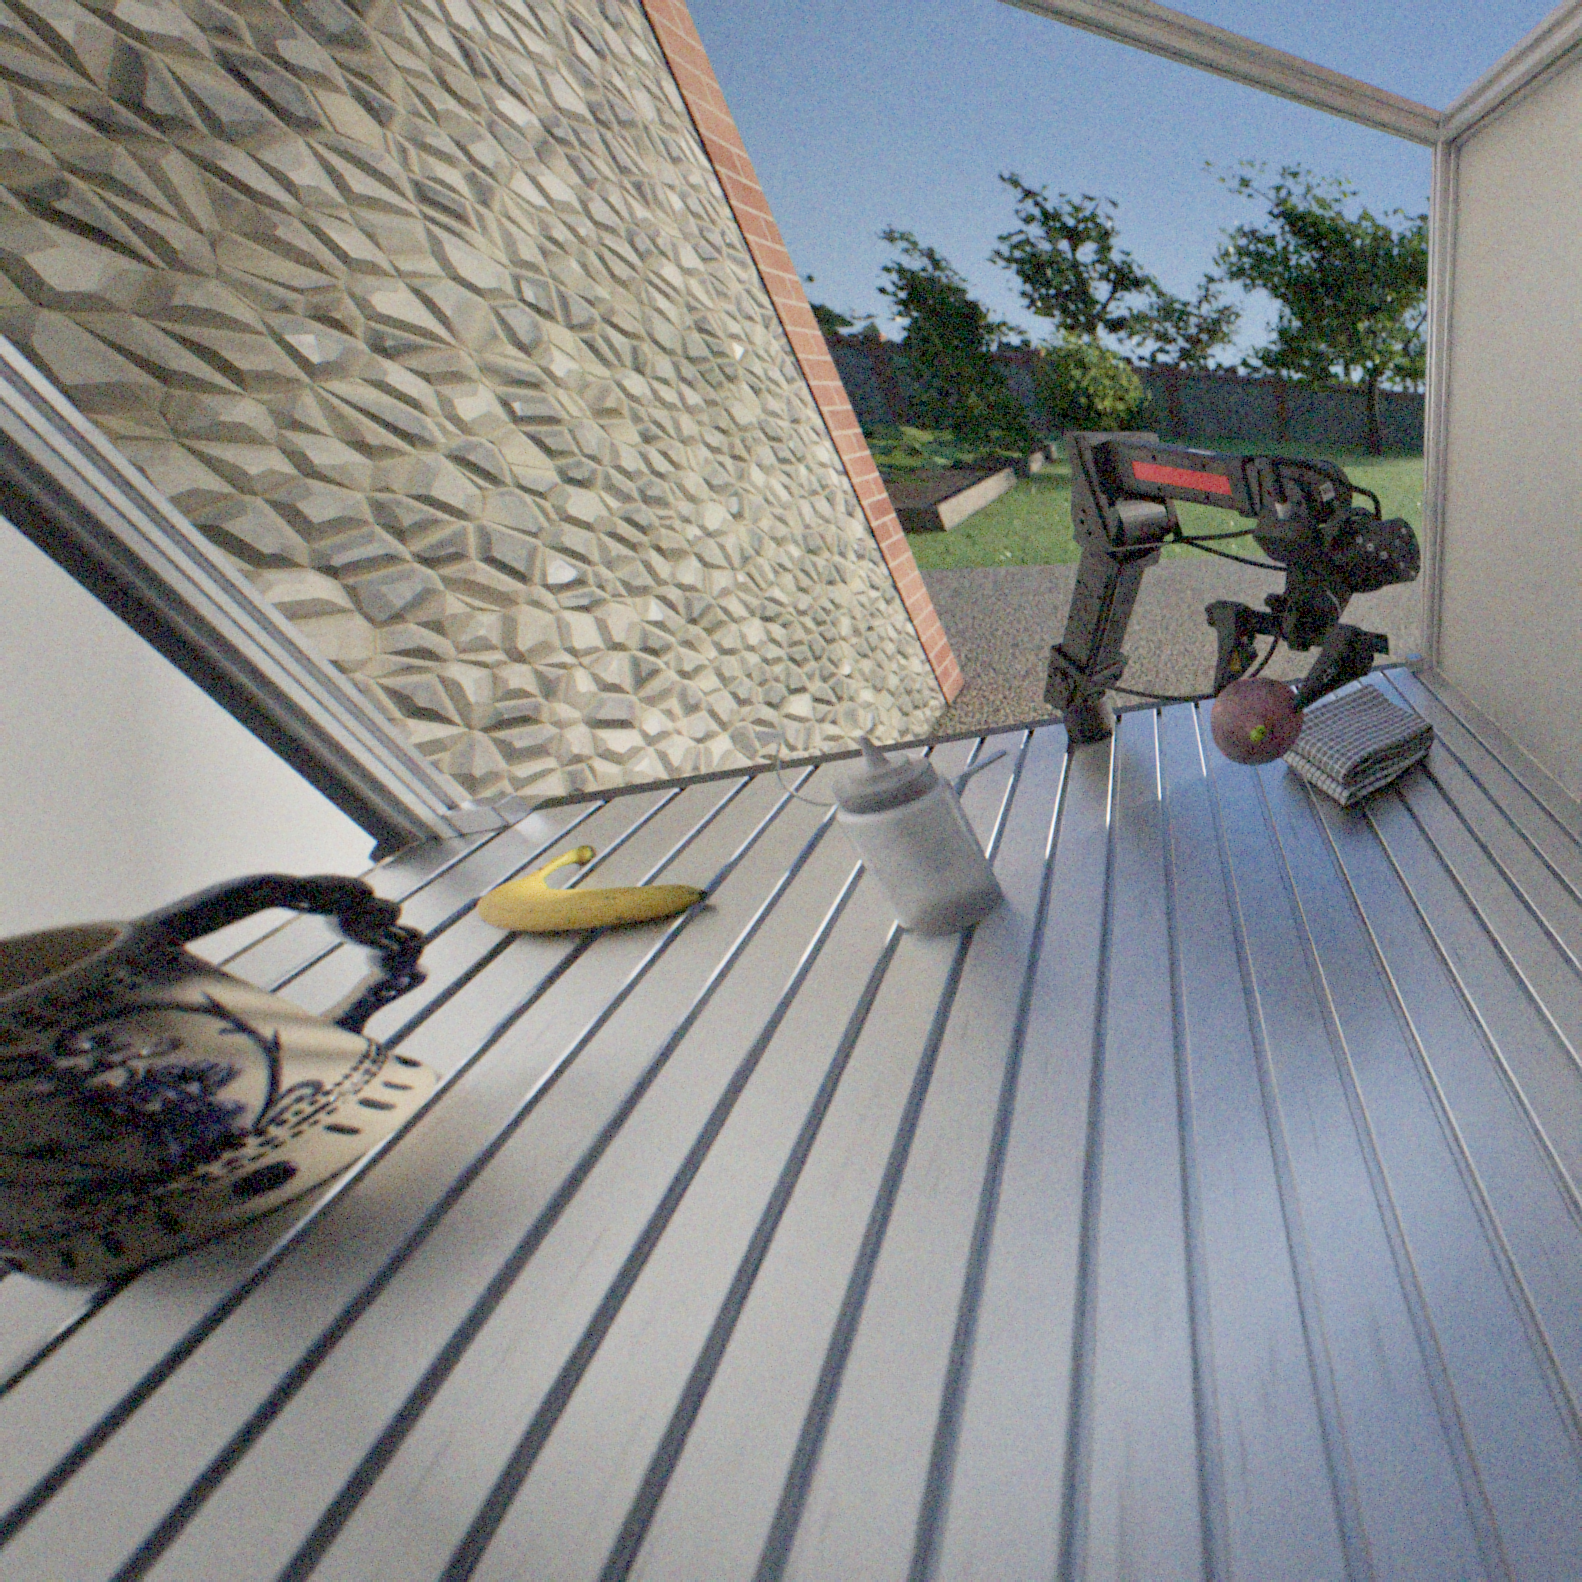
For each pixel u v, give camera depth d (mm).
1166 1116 378
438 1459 243
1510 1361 291
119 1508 228
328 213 746
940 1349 281
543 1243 304
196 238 637
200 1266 287
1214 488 523
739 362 1440
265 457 659
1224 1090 395
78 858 377
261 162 696
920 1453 253
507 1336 275
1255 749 415
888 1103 373
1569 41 500
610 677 996
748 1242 310
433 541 793
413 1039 386
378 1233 303
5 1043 250
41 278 543
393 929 352
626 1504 237
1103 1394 272
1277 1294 307
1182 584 3860
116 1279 282
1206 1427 272
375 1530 228
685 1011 416
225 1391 255
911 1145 354
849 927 487
